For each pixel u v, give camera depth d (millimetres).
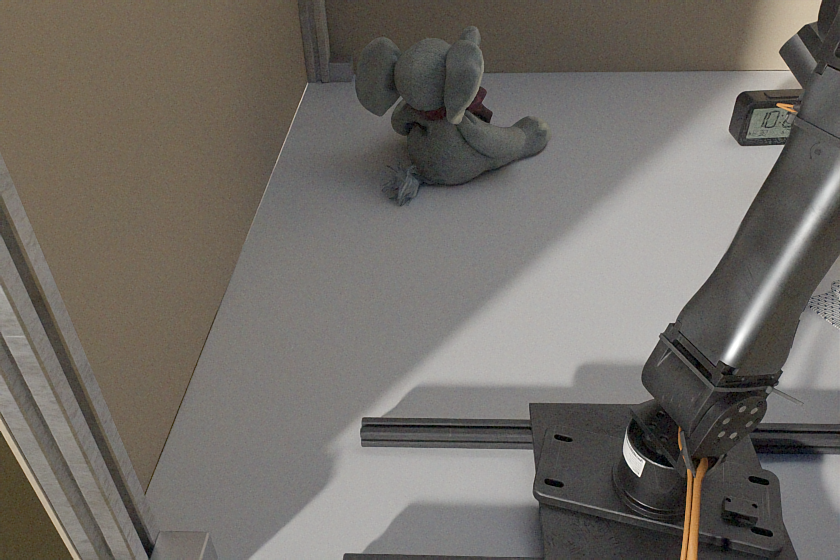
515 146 1005
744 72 1315
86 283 535
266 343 785
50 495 482
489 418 695
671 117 1182
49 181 485
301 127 1189
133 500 525
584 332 786
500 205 989
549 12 1273
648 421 554
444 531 601
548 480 598
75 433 443
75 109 518
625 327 790
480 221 960
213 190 815
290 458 664
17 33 449
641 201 987
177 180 709
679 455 518
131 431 611
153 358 655
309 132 1174
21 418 435
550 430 635
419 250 912
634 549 555
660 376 525
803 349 757
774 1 1246
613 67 1328
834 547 581
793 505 612
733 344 475
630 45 1302
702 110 1199
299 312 824
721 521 560
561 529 570
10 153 443
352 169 1076
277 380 742
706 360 491
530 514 612
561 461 609
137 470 623
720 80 1291
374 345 778
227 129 863
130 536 519
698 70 1325
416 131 1019
